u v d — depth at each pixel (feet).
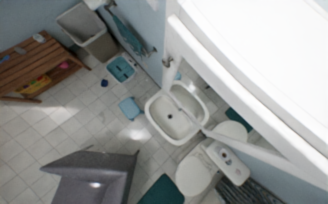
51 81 6.023
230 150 4.321
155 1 1.738
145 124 6.472
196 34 0.810
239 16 0.770
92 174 3.929
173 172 6.313
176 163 6.364
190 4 0.759
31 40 5.096
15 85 4.905
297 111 0.727
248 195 4.941
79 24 5.611
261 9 0.780
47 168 3.886
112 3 3.121
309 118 0.726
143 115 6.515
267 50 0.758
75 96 6.428
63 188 4.585
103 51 5.973
